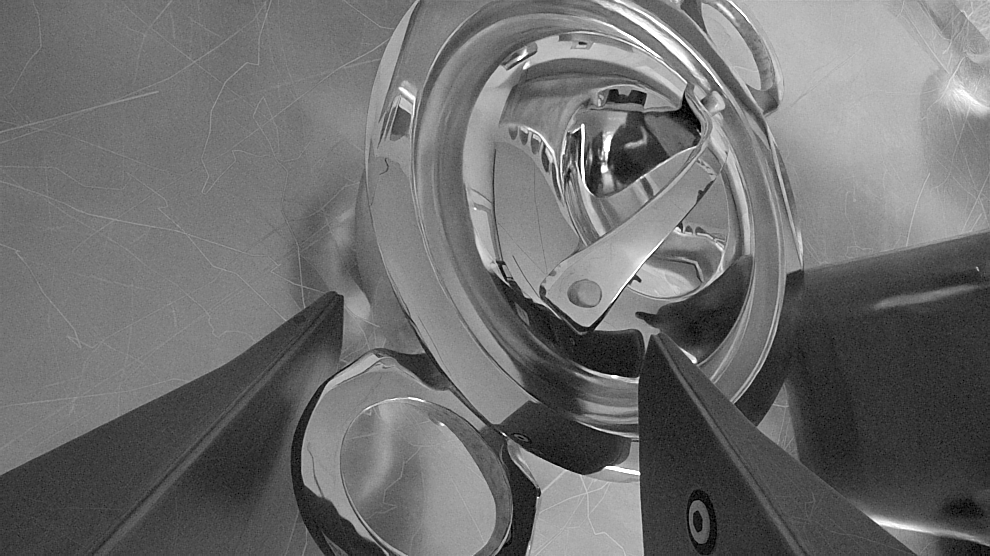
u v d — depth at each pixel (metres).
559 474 0.148
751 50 0.154
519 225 0.092
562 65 0.103
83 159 0.109
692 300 0.106
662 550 0.081
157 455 0.052
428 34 0.094
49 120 0.108
